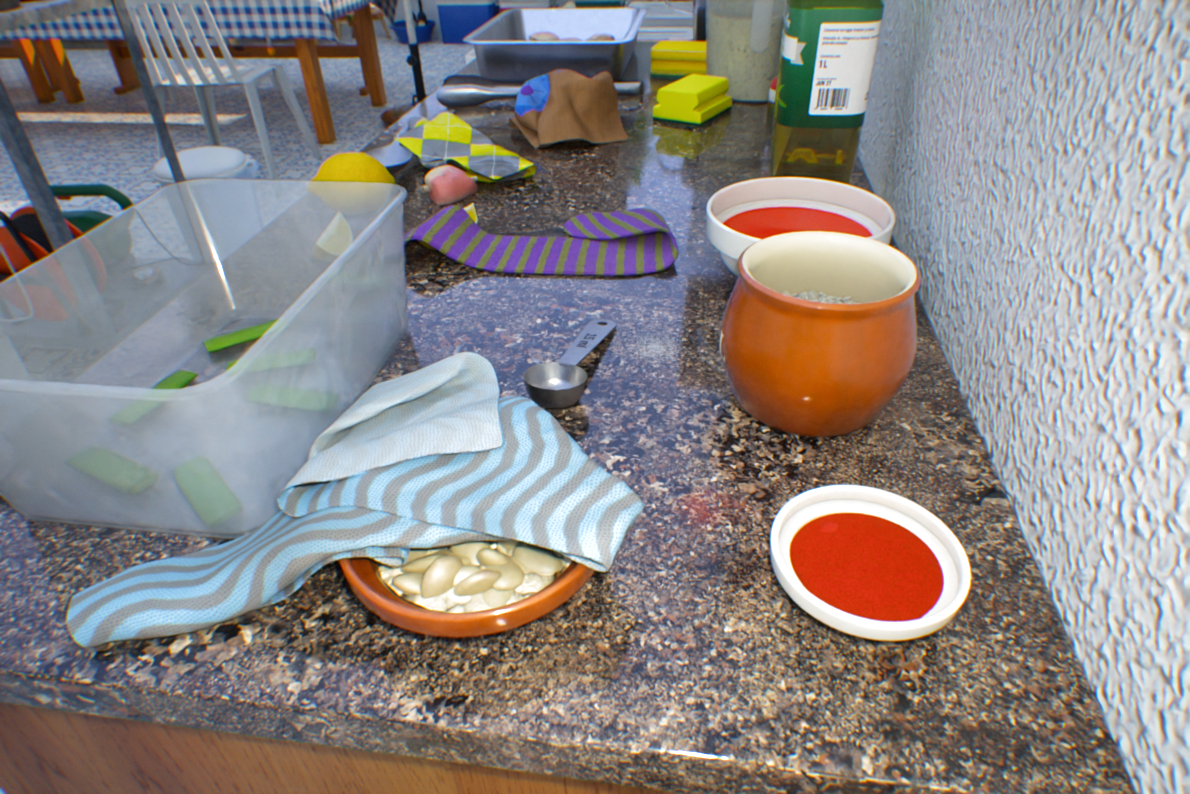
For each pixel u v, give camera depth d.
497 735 0.302
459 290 0.616
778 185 0.632
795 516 0.362
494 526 0.332
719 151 0.887
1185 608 0.258
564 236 0.698
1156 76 0.294
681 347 0.534
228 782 0.396
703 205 0.751
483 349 0.540
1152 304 0.287
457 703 0.312
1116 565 0.300
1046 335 0.372
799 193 0.634
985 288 0.456
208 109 3.505
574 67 1.152
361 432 0.434
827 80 0.631
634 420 0.466
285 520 0.372
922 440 0.442
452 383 0.489
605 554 0.317
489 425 0.389
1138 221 0.300
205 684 0.323
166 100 4.675
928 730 0.297
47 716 0.383
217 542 0.391
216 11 3.465
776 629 0.337
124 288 2.235
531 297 0.602
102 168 3.614
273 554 0.336
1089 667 0.315
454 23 5.784
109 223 2.234
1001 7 0.458
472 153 0.864
